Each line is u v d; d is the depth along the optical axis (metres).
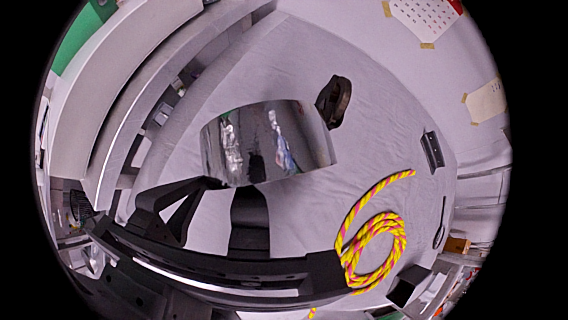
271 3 0.300
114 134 0.127
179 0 0.116
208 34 0.190
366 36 0.265
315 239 0.191
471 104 0.117
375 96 0.250
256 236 0.062
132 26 0.084
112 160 0.131
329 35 0.277
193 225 0.181
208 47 0.636
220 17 0.181
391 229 0.186
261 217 0.067
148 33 0.117
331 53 0.262
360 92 0.247
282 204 0.198
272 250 0.183
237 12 0.204
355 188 0.210
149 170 0.190
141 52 0.129
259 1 0.225
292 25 0.272
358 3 0.188
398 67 0.277
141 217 0.060
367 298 0.164
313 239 0.191
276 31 0.262
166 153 0.198
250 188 0.100
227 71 0.232
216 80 0.227
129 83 0.143
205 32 0.181
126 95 0.139
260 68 0.237
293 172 0.082
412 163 0.230
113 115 0.132
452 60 0.108
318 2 0.243
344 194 0.207
